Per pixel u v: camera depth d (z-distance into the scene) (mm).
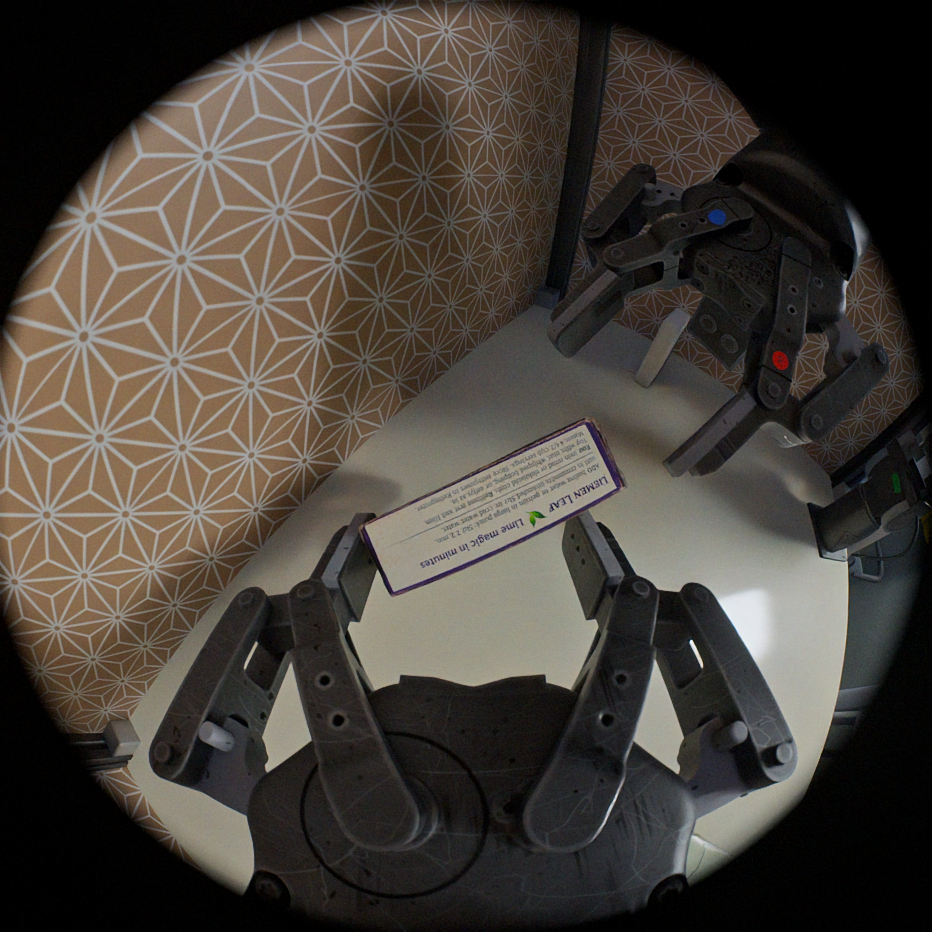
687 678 52
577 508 84
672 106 95
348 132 77
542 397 284
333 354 172
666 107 101
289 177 78
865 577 266
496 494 87
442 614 179
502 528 86
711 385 314
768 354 54
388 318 194
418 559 87
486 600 184
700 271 70
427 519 88
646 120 130
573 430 88
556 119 156
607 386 297
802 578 162
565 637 168
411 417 269
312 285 130
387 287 174
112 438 73
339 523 213
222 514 154
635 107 122
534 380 297
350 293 154
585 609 83
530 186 211
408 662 161
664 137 136
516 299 340
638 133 150
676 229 63
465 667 160
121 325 58
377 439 255
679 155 144
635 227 89
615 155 191
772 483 227
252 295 105
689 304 282
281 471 186
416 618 177
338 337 168
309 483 218
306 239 109
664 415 276
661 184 70
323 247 119
